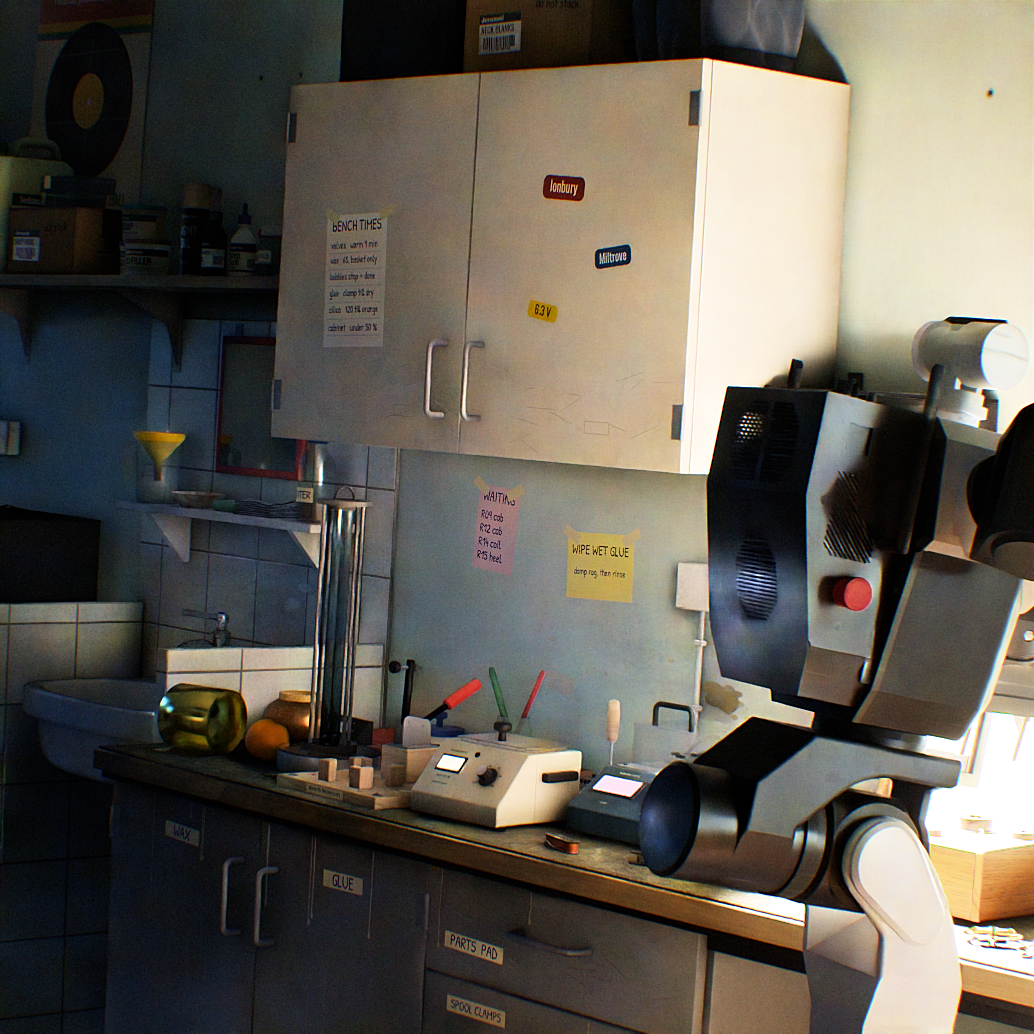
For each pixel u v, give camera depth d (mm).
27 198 5377
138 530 5323
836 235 3974
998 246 3768
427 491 4676
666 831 2626
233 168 5102
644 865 3544
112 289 5264
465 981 3735
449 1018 3756
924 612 2597
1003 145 3761
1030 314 3726
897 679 2606
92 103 5462
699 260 3788
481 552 4570
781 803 2608
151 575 5275
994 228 3773
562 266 3975
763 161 3859
